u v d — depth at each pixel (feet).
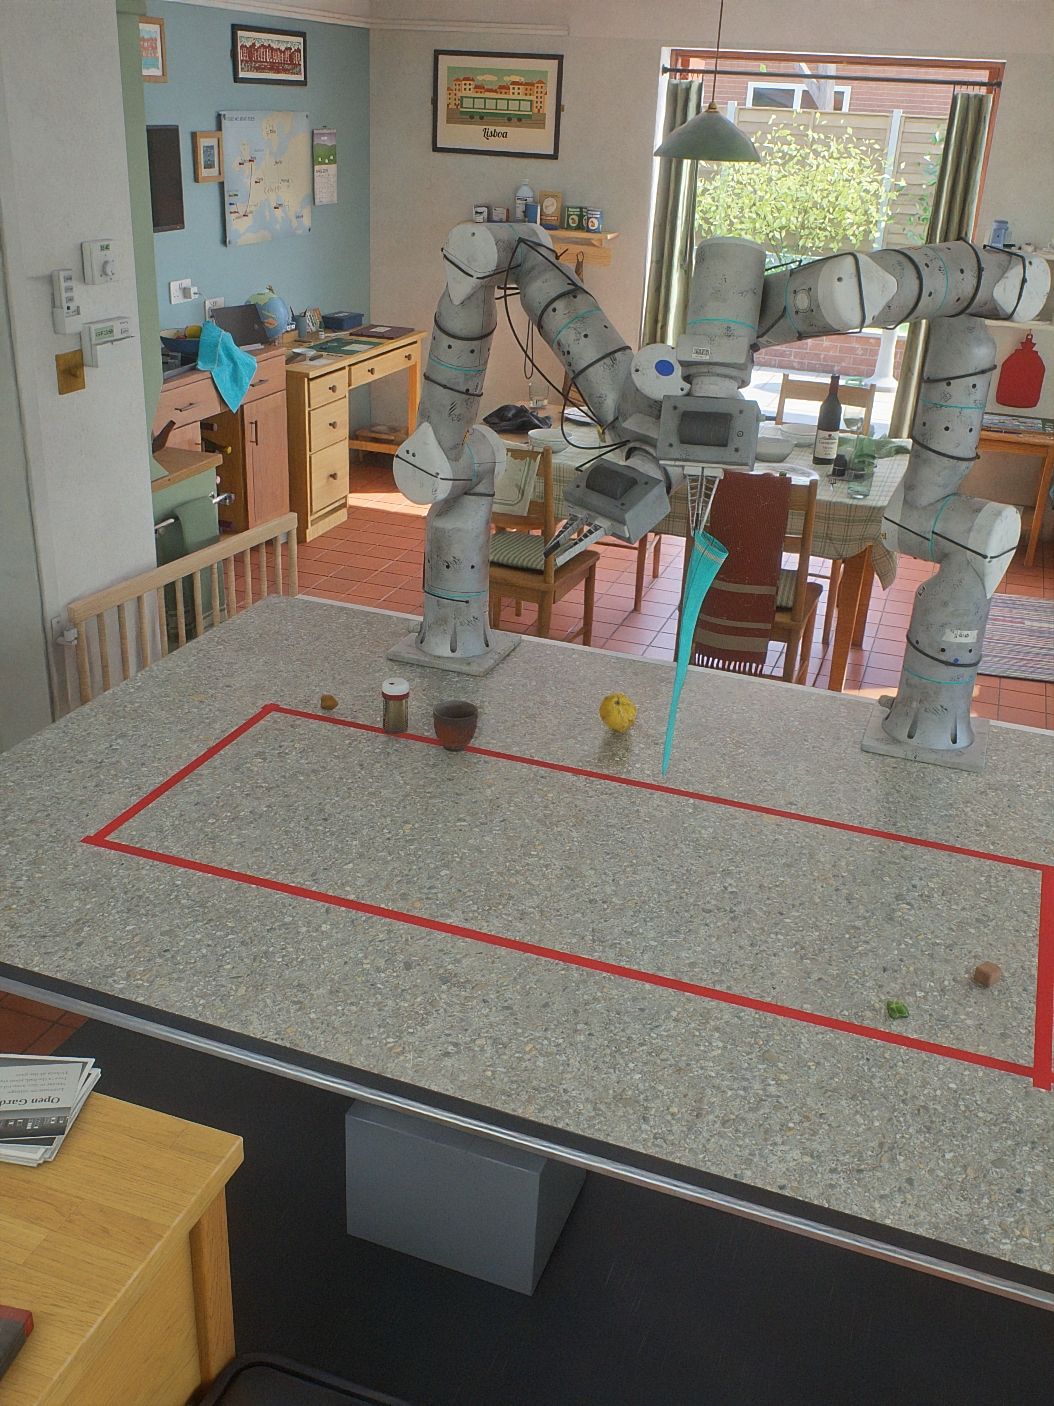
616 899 6.053
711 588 12.785
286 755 7.195
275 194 19.491
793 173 53.530
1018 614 17.830
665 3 19.883
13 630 9.845
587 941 5.742
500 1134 4.863
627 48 20.293
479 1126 4.895
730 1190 4.535
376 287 23.092
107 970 5.402
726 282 5.939
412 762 7.189
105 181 9.538
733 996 5.435
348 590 17.556
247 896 5.937
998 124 19.047
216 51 17.613
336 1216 6.880
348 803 6.747
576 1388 6.029
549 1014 5.274
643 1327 6.345
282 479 18.572
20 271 8.820
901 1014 5.326
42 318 9.166
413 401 22.077
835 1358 6.237
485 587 8.389
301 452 18.759
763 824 6.746
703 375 6.014
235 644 8.573
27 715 10.123
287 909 5.859
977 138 19.351
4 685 10.084
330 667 8.306
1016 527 7.129
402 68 21.523
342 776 7.007
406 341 21.012
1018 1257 4.260
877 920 5.995
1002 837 6.738
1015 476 20.792
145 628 10.560
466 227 7.068
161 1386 4.295
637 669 8.502
